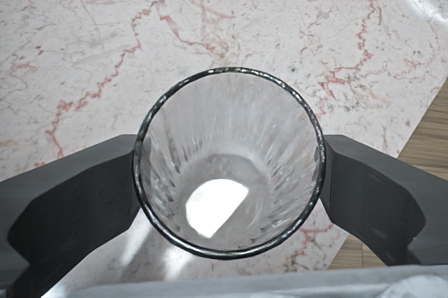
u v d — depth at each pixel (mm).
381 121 251
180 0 268
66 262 91
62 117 209
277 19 278
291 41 270
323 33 280
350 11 298
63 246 90
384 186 101
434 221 77
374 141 242
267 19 276
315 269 196
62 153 199
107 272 177
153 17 255
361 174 111
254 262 192
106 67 229
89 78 224
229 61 250
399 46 290
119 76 228
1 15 232
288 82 252
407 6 315
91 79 224
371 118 251
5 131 199
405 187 94
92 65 228
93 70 227
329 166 125
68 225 91
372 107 256
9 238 68
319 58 267
